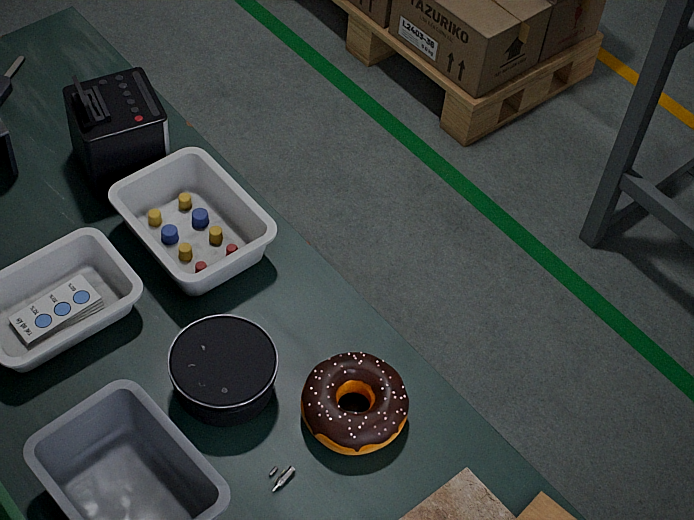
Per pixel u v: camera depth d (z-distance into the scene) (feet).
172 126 3.878
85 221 3.541
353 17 8.013
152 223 3.520
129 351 3.208
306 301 3.388
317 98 7.913
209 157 3.557
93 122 3.414
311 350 3.264
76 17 4.276
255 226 3.440
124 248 3.476
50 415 3.034
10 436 2.975
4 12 8.373
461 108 7.466
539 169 7.591
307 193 7.256
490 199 7.348
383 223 7.125
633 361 6.515
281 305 3.370
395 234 7.068
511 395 6.285
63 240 3.311
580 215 7.318
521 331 6.609
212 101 7.808
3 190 3.607
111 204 3.400
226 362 3.029
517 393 6.298
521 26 7.115
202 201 3.623
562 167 7.625
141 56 8.100
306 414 2.996
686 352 6.591
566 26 7.603
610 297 6.846
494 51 7.097
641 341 6.621
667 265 7.072
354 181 7.365
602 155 7.747
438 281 6.828
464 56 7.225
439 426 3.116
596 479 5.939
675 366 6.508
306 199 7.218
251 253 3.367
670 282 6.972
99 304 3.285
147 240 3.296
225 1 8.643
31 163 3.702
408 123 7.805
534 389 6.325
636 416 6.244
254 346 3.074
